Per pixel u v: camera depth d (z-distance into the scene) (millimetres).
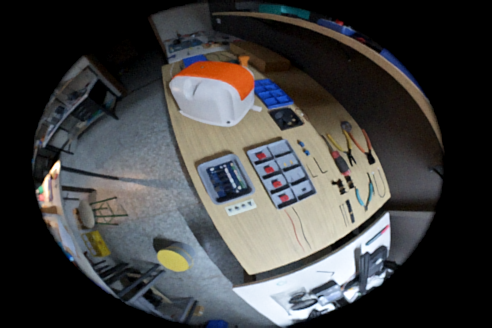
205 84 230
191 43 661
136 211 1066
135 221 1038
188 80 238
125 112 1387
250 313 637
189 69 233
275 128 410
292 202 349
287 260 305
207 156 392
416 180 196
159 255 733
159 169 1168
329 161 380
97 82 825
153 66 1716
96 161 1218
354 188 355
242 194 348
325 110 430
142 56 2053
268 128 411
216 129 413
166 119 1304
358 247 291
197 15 509
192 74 226
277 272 884
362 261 219
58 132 960
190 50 606
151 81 1541
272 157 383
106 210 1057
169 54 613
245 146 397
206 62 239
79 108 725
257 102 438
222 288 828
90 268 222
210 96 248
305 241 321
